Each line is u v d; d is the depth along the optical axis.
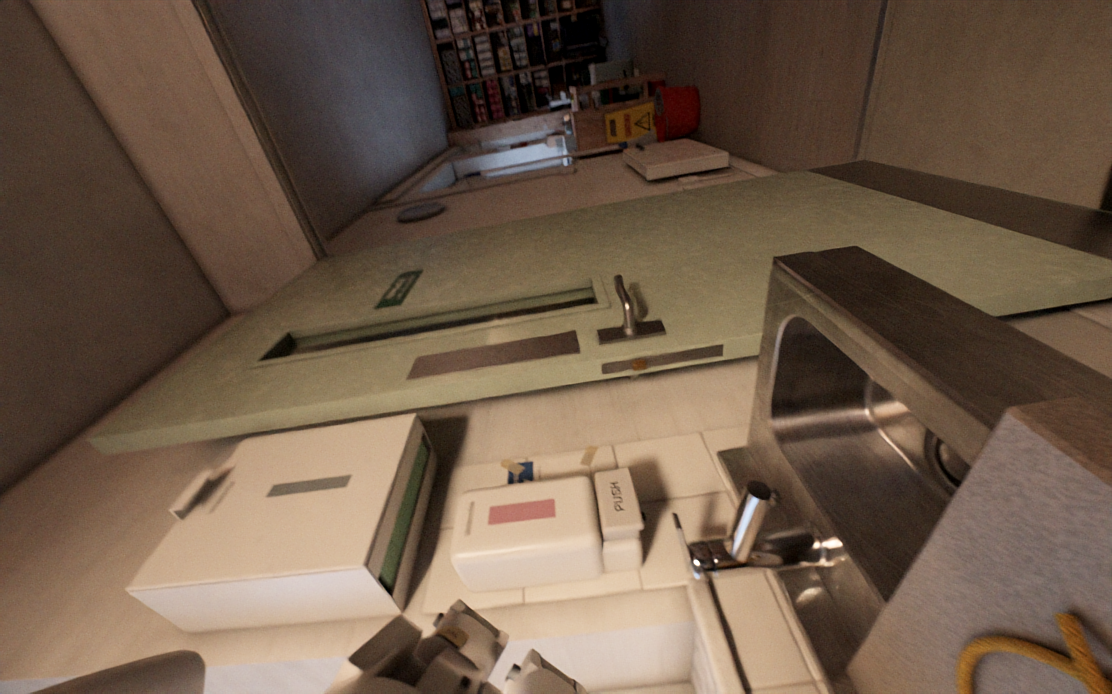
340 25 3.059
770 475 0.568
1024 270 0.649
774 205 1.137
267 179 1.377
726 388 0.795
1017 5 0.865
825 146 1.594
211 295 1.588
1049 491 0.187
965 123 1.031
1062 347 0.721
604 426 0.769
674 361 0.656
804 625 0.431
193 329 1.487
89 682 0.054
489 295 0.937
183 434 0.718
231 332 1.050
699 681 0.503
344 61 3.042
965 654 0.239
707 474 0.631
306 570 0.479
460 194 2.932
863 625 0.395
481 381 0.669
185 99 1.251
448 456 0.775
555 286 0.929
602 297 0.825
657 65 3.570
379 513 0.532
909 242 0.805
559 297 0.944
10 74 1.040
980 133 0.998
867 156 1.387
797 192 1.203
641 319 0.733
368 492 0.565
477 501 0.549
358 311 1.009
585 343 0.698
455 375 0.685
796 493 0.499
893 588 0.369
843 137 1.486
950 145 1.083
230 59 1.224
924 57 1.110
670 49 3.167
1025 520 0.200
